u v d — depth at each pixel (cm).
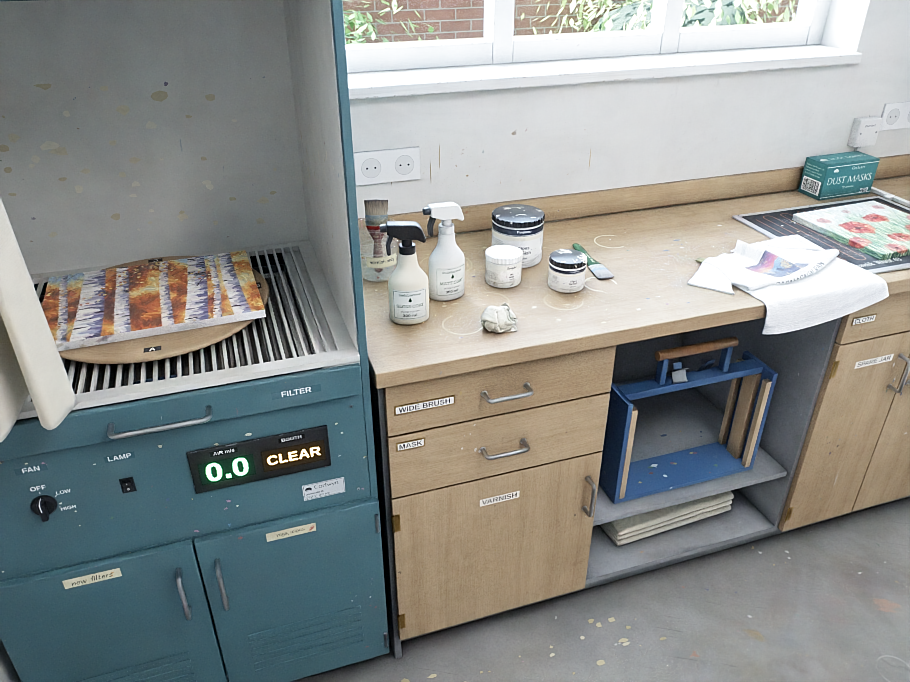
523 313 159.6
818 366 188.4
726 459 208.1
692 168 215.6
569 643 192.3
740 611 201.1
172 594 147.8
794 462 202.9
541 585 189.9
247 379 131.5
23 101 149.6
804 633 195.0
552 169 200.8
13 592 135.3
